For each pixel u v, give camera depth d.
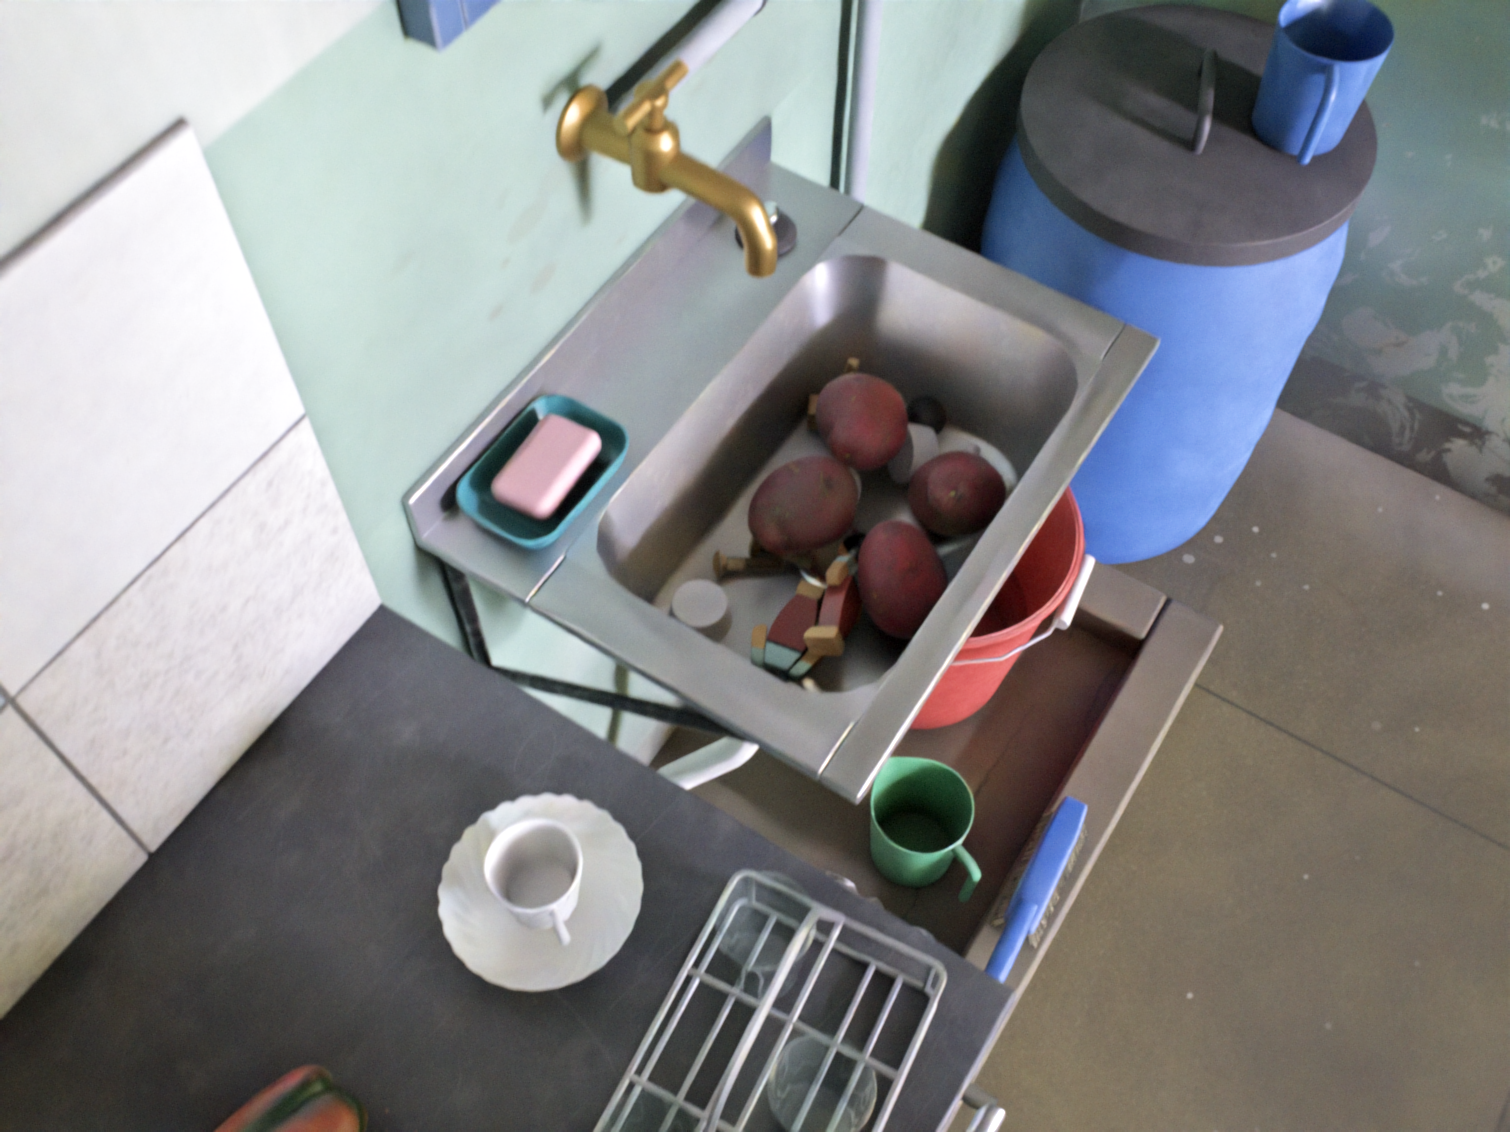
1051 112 1.579
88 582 0.753
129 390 0.714
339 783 0.950
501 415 1.040
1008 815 1.735
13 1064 0.855
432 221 0.875
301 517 0.889
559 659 1.369
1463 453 2.009
